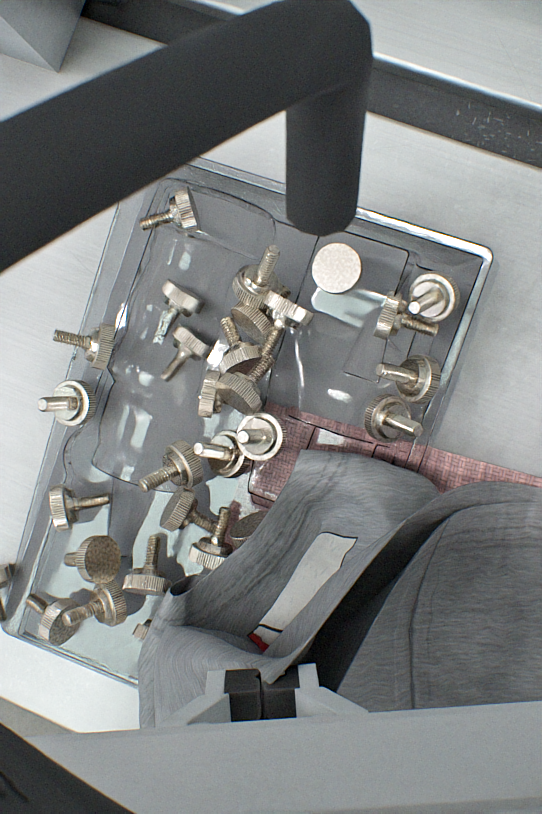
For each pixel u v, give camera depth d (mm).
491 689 386
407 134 410
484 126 417
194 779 191
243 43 63
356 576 293
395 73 423
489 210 403
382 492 362
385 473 366
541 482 393
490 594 383
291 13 68
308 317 366
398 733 203
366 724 207
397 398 381
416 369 372
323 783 187
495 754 193
